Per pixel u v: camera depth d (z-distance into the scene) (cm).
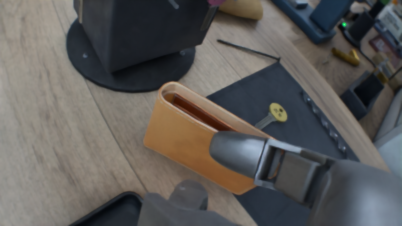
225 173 21.4
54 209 17.4
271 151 13.5
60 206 17.8
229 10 39.2
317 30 57.7
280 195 25.5
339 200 5.7
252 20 42.8
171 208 7.8
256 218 23.2
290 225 23.9
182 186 10.4
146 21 20.8
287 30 57.8
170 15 22.0
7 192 16.2
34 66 23.7
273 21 57.7
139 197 19.2
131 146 23.2
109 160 21.7
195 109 18.7
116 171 21.4
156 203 7.8
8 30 24.7
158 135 20.8
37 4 28.7
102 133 22.9
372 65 69.5
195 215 7.8
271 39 41.4
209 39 35.6
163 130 19.8
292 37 56.7
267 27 43.3
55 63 24.9
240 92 31.7
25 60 23.6
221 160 14.2
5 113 19.7
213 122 18.7
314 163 10.6
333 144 32.7
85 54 25.8
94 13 20.8
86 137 22.0
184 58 30.8
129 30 20.4
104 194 19.9
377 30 96.1
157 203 7.8
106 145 22.4
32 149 19.3
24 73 22.8
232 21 40.3
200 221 7.4
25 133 19.7
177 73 29.1
